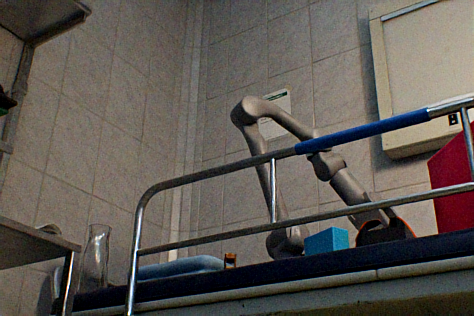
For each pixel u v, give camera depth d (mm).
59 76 1929
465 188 963
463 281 952
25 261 1372
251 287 1157
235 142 2297
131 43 2312
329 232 1201
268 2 2525
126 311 1275
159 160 2283
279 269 1161
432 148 1787
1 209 1616
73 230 1821
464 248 974
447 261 960
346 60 2148
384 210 1489
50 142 1829
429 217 1726
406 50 1927
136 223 1371
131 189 2100
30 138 1763
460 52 1809
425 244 1014
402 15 1995
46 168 1789
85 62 2054
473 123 1214
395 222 1228
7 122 1688
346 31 2205
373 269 1051
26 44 1821
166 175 2300
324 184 1981
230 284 1214
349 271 1074
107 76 2138
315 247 1228
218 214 2195
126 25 2312
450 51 1831
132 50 2306
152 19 2482
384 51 1962
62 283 1262
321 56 2225
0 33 1762
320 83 2173
